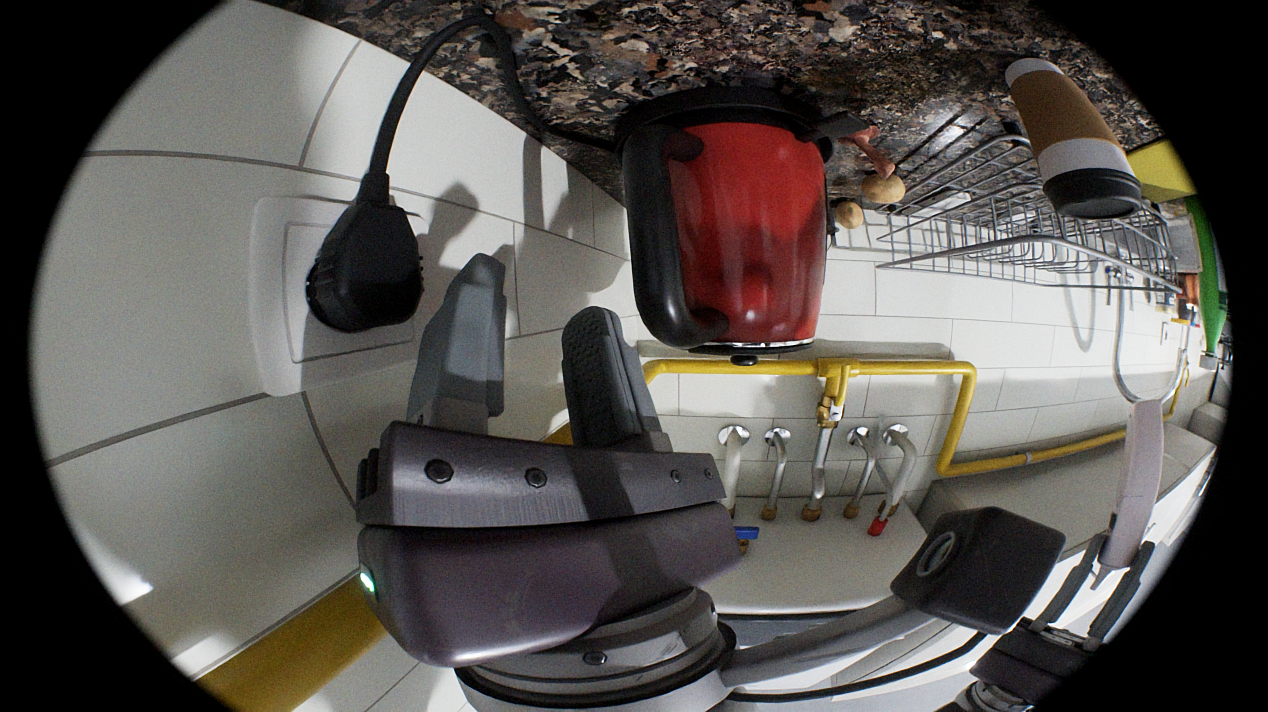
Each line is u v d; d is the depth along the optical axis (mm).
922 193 265
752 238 179
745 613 260
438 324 83
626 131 187
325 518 79
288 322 71
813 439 479
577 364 134
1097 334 233
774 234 177
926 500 421
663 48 100
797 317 199
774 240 179
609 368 116
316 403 88
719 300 200
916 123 128
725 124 155
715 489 93
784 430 483
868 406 443
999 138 82
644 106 165
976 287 344
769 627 244
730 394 501
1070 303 261
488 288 91
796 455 493
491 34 72
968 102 75
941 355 389
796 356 461
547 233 251
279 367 68
